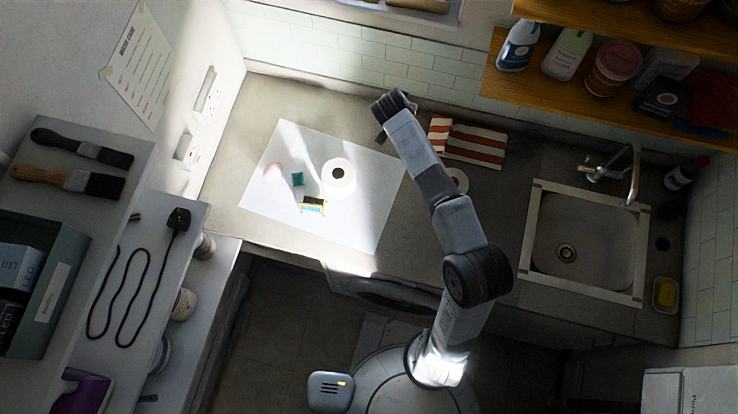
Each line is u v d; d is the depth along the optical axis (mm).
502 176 1747
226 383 2381
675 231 1688
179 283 1146
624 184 1740
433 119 1793
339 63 1697
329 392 999
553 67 1256
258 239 1671
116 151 881
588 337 1841
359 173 1747
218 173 1745
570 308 1605
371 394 1696
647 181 1745
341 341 2444
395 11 1389
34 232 844
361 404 1698
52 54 936
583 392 2178
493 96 1279
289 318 2477
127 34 1135
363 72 1710
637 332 1583
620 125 1257
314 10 1489
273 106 1828
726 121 1223
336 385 1010
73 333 795
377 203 1712
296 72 1800
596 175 1698
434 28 1430
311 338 2447
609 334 1701
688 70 1186
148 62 1242
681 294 1616
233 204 1709
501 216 1701
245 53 1786
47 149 894
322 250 1661
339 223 1689
